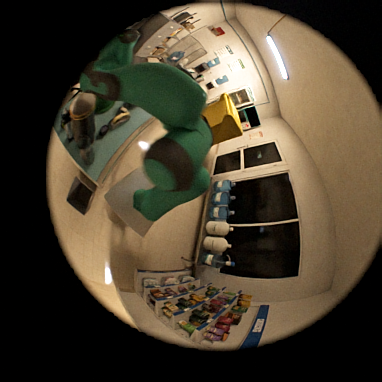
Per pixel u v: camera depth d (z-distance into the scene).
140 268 0.693
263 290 0.784
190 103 0.120
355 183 0.412
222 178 2.690
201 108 0.144
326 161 1.105
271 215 1.630
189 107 0.124
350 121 0.300
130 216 0.449
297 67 0.641
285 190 1.749
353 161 0.426
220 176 2.761
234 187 2.411
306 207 1.299
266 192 1.945
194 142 0.166
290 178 1.786
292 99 1.582
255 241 1.487
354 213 0.370
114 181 0.796
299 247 1.025
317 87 0.568
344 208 0.609
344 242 0.398
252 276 1.082
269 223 1.534
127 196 0.464
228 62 1.837
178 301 0.442
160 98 0.102
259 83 2.330
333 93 0.348
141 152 1.226
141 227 0.497
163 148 0.121
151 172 0.126
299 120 1.749
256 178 2.247
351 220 0.399
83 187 0.356
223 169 2.885
